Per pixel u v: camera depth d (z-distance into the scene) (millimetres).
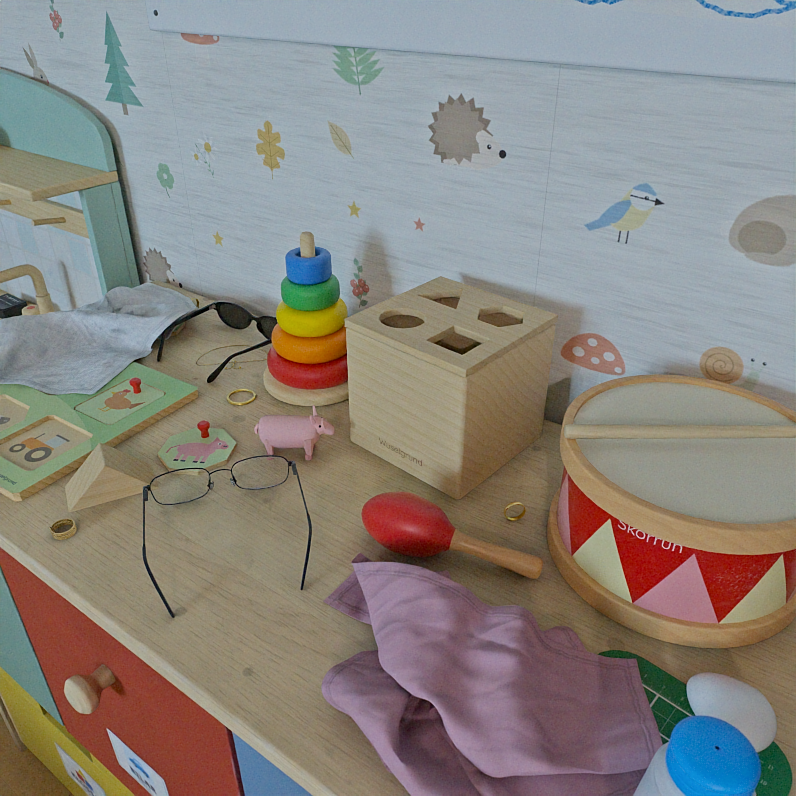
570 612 530
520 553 556
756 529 446
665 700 464
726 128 550
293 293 736
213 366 848
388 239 797
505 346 602
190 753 550
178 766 584
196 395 786
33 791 1075
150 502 636
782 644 505
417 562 573
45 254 1225
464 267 752
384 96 721
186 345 894
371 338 633
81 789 975
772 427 523
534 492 649
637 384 606
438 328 630
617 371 696
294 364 767
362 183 785
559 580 557
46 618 633
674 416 563
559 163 642
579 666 478
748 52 510
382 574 495
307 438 675
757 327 600
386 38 678
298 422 676
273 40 763
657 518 460
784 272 569
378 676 449
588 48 574
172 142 947
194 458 684
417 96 699
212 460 681
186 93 891
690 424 554
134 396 773
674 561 476
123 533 602
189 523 613
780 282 574
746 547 450
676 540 461
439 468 637
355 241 828
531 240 691
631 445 530
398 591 478
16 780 1090
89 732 721
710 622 496
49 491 649
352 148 773
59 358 840
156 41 883
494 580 557
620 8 547
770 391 616
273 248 917
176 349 885
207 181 938
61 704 742
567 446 524
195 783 576
